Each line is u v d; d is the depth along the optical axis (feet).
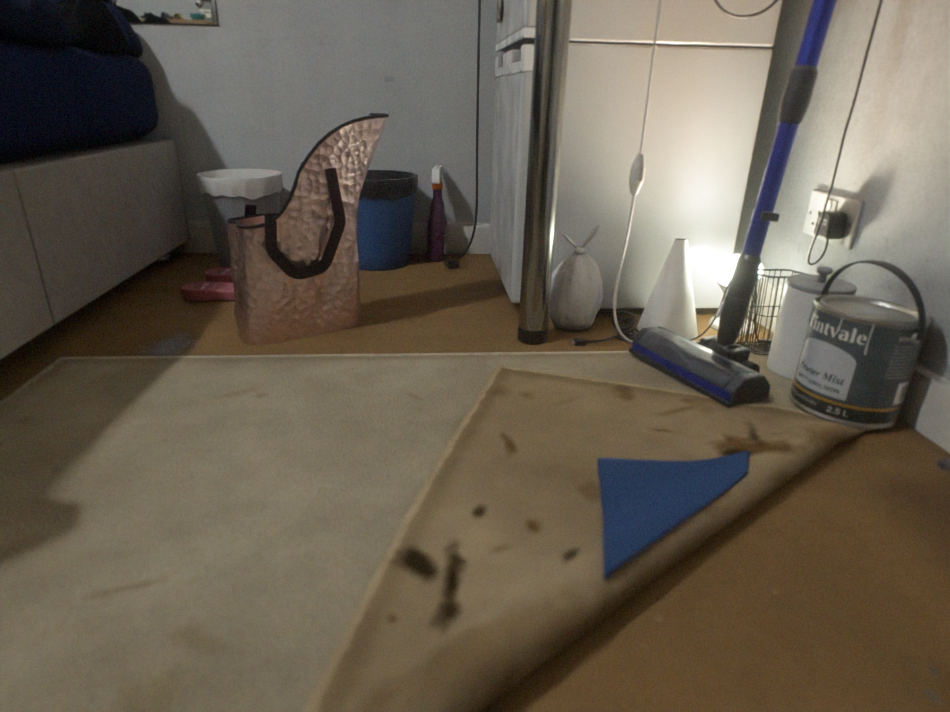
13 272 3.415
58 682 1.677
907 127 3.203
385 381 3.458
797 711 1.666
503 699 1.681
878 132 3.406
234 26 5.415
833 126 3.777
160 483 2.527
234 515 2.347
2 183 3.333
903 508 2.509
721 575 2.135
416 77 5.688
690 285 4.159
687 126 4.071
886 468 2.781
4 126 3.380
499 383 3.411
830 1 2.953
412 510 2.361
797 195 4.146
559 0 3.274
